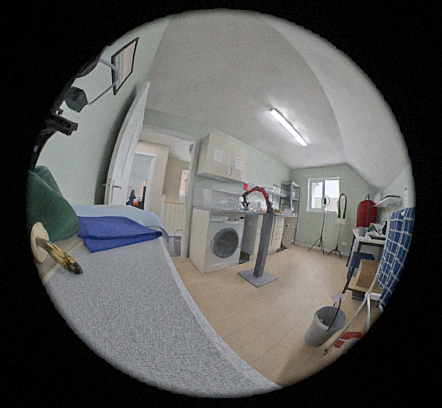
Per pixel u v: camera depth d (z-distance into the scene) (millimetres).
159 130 1589
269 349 406
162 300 64
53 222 51
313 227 2929
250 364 299
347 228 2060
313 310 707
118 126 717
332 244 2355
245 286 1296
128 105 725
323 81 555
